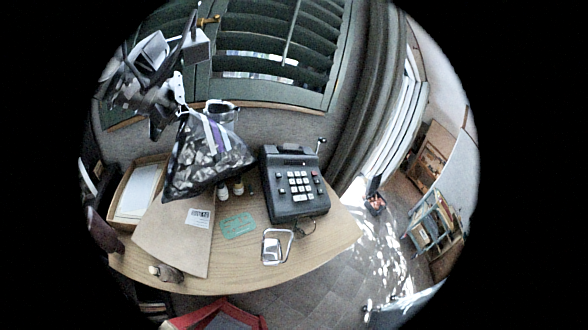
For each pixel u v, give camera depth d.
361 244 0.931
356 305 0.387
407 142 1.173
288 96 0.409
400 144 1.400
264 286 0.172
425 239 0.531
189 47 0.050
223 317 0.221
